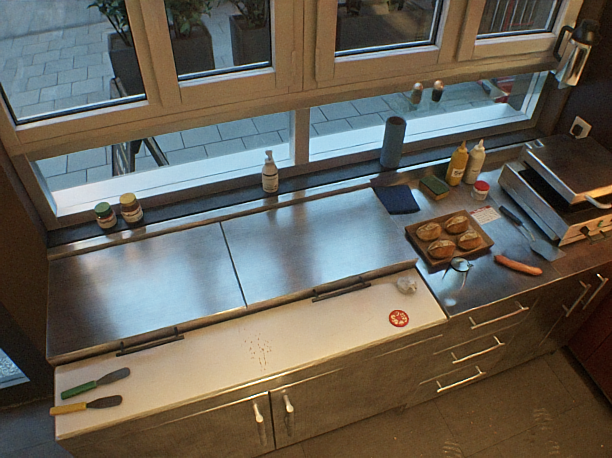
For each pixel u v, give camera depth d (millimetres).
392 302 1466
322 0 1316
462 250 1623
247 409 1395
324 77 1505
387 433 2046
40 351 1868
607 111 1710
